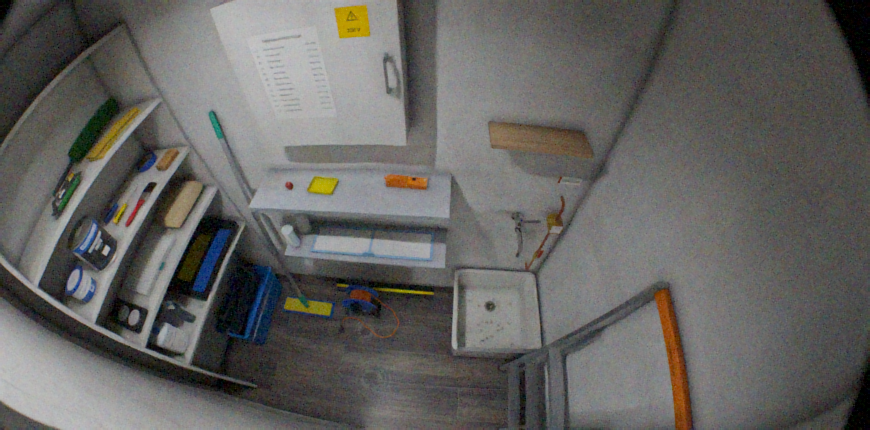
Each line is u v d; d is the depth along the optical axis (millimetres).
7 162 315
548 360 1081
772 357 254
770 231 305
